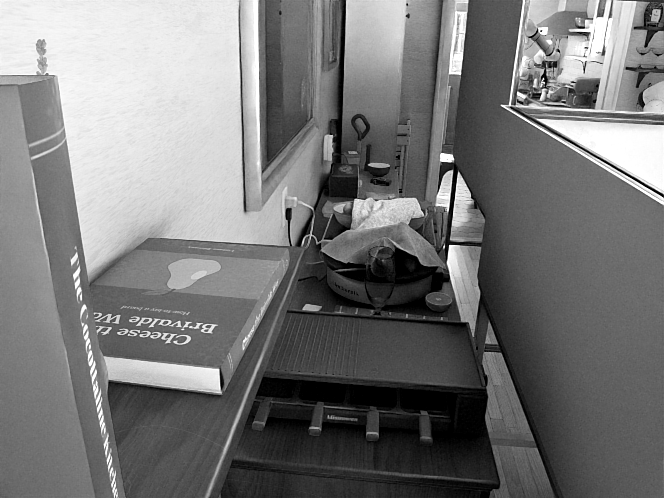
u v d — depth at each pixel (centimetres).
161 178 71.3
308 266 168.6
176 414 38.7
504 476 207.8
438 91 397.8
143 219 66.6
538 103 592.4
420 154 418.7
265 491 96.0
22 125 15.1
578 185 94.8
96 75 53.3
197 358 40.9
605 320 81.2
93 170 54.1
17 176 15.6
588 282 88.3
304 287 154.9
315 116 206.1
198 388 41.2
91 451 20.0
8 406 18.4
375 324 114.3
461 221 490.1
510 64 212.7
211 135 91.1
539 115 153.7
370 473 90.6
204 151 88.0
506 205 144.4
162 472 33.6
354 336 109.6
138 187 64.6
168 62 70.9
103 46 54.2
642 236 71.4
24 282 16.8
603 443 79.0
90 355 19.9
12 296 16.9
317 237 192.2
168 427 37.4
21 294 16.9
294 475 93.8
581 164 93.9
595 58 519.1
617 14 370.1
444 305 140.4
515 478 206.5
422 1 377.6
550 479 103.9
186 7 75.8
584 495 84.3
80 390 19.0
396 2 303.9
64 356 18.0
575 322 92.8
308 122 192.6
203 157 87.7
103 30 54.0
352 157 298.1
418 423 97.9
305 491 95.0
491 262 158.2
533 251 118.8
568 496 90.6
